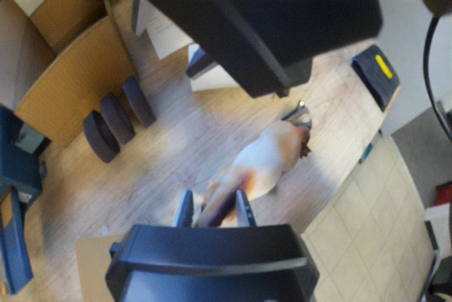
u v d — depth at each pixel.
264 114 0.338
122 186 0.278
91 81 0.245
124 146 0.297
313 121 0.345
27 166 0.218
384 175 1.313
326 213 1.182
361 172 1.296
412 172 1.362
